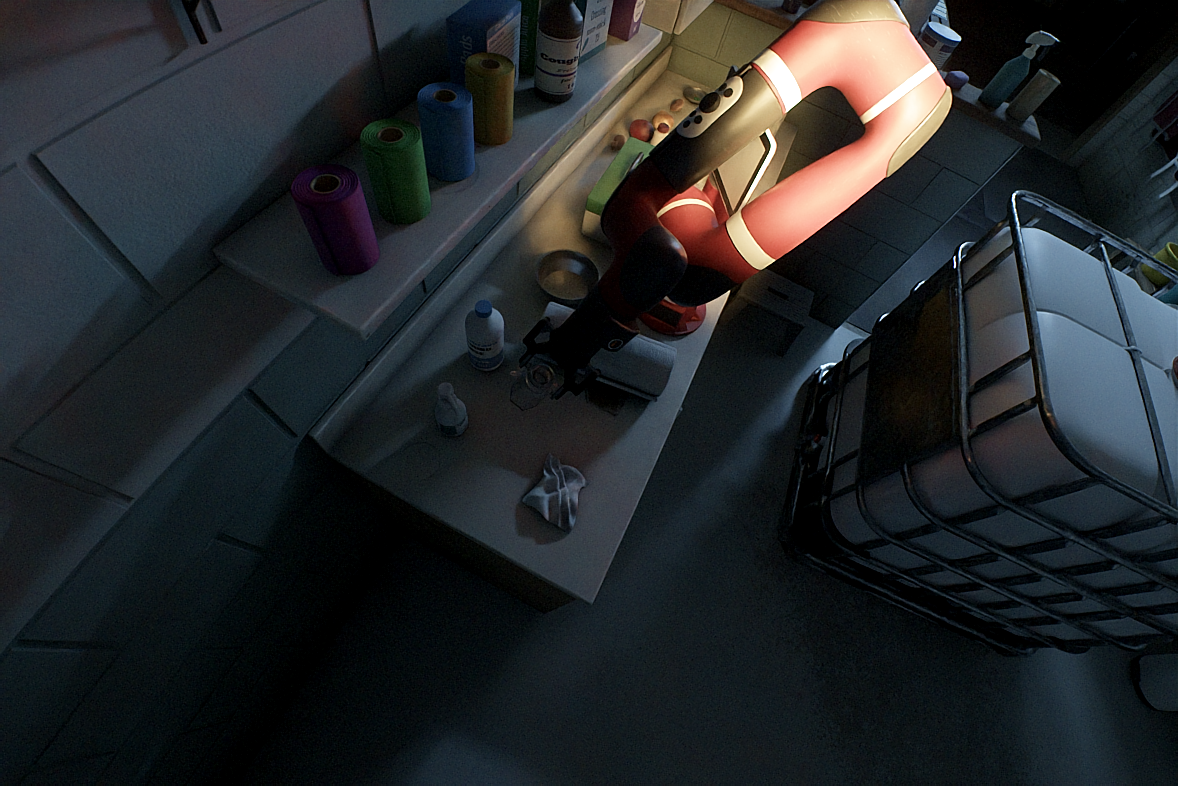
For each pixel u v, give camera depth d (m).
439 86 0.547
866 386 1.713
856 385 1.868
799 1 1.545
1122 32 5.607
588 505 0.952
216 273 0.526
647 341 1.022
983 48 5.538
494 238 1.159
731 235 0.757
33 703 0.513
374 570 1.569
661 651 1.646
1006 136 1.531
